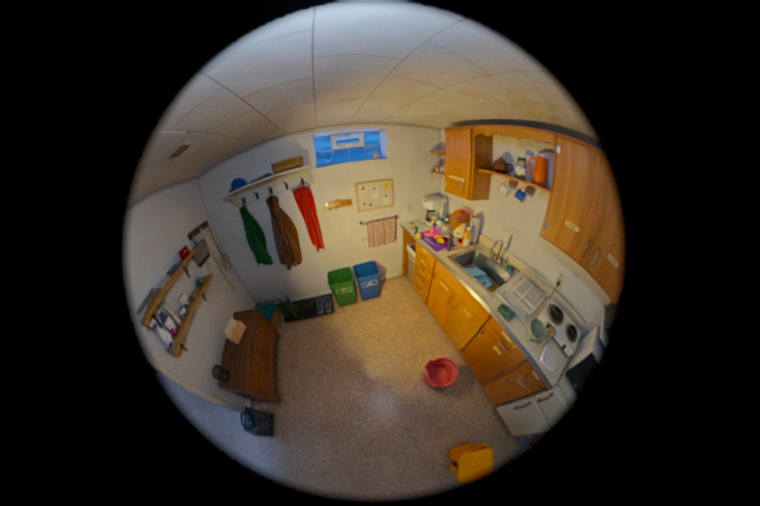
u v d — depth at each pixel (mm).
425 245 1532
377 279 1972
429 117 1032
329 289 2235
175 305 471
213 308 986
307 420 786
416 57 224
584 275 353
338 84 426
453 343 1336
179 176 469
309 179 1408
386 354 1456
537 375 351
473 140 882
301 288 2079
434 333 1595
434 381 1111
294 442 519
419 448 518
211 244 1169
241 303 1552
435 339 1527
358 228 1890
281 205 1457
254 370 841
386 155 1531
